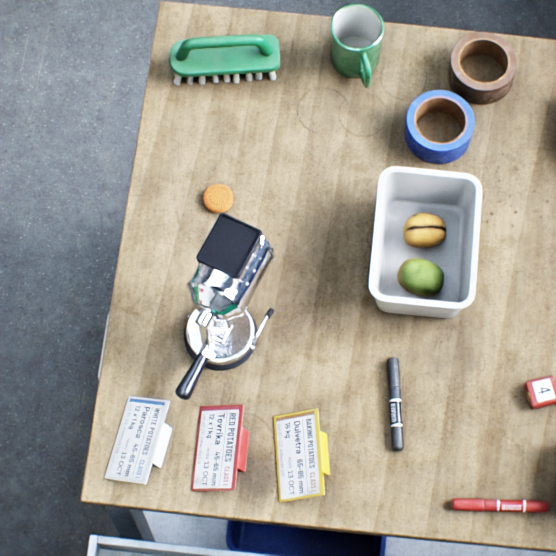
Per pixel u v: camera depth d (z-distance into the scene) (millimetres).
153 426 2204
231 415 2212
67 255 3187
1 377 3093
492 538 2171
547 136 2396
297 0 3402
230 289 2089
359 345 2275
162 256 2325
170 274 2315
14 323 3134
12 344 3118
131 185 2367
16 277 3170
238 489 2198
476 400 2244
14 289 3160
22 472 3023
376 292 2208
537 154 2385
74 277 3169
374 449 2218
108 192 3237
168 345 2275
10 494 3007
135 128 3290
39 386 3086
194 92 2424
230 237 2062
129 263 2321
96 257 3185
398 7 3396
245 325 2258
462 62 2443
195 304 2111
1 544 2972
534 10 3394
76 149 3273
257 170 2376
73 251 3190
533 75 2434
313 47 2452
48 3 3401
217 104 2416
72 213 3220
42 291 3159
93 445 2221
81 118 3299
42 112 3304
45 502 3002
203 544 2772
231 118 2407
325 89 2425
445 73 2436
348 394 2248
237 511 2186
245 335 2252
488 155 2384
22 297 3154
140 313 2293
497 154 2385
